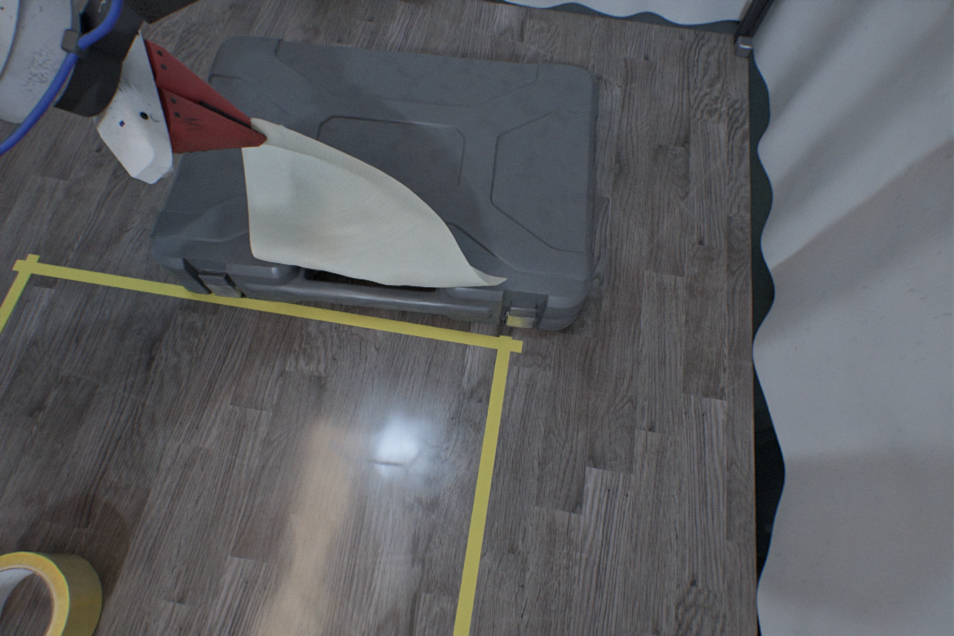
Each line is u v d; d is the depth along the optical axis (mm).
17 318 627
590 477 573
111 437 581
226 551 542
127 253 660
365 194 559
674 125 743
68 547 541
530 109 639
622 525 557
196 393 599
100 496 559
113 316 630
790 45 712
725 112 752
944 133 421
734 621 527
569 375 613
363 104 638
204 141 416
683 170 716
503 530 553
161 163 366
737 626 525
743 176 714
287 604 526
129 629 517
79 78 339
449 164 613
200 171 605
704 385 611
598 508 562
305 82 649
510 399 602
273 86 646
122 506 556
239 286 597
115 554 540
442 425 591
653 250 672
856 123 544
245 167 606
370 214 561
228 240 574
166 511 555
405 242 534
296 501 560
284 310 636
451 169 611
